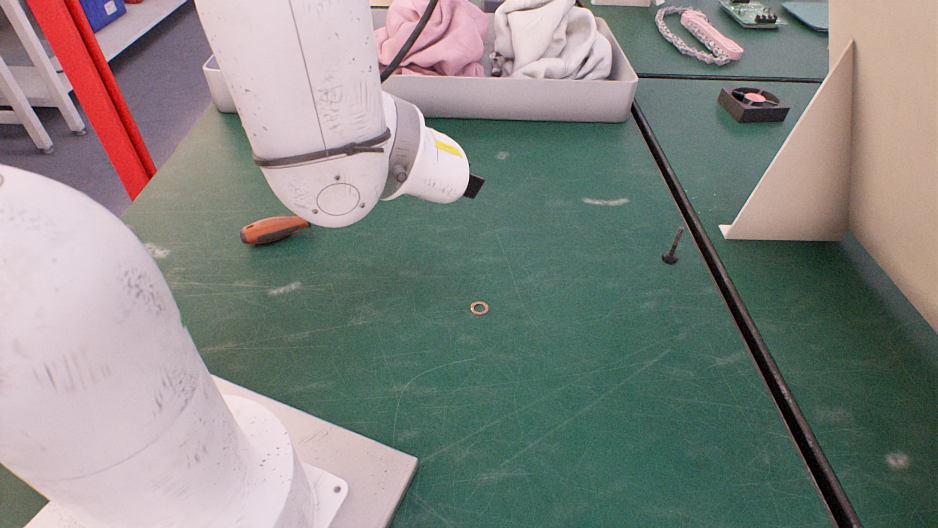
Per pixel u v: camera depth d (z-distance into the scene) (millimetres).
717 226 636
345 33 243
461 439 418
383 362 470
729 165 741
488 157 735
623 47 1068
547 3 830
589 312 524
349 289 536
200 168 689
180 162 698
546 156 742
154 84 2600
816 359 490
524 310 523
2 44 2504
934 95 381
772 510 385
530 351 485
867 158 511
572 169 719
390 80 766
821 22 1189
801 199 578
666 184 704
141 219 607
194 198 640
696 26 1126
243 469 284
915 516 385
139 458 211
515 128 799
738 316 541
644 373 471
